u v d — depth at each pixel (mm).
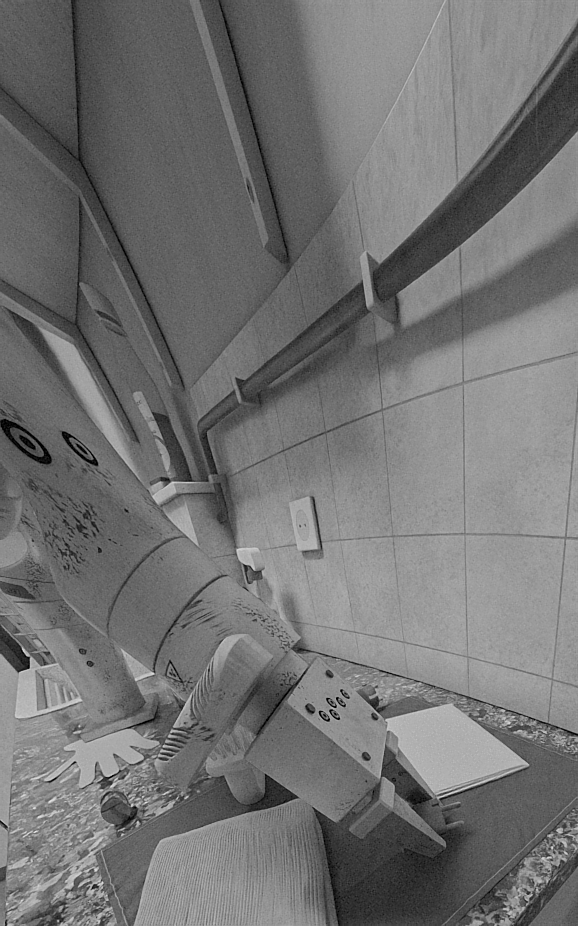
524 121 197
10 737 1232
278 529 622
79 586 127
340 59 262
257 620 173
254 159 320
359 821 233
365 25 248
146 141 398
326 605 656
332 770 213
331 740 201
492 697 531
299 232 332
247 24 292
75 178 475
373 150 263
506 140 204
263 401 471
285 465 520
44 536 117
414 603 524
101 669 451
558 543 359
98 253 548
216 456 618
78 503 115
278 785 377
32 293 665
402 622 560
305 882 253
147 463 847
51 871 277
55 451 109
